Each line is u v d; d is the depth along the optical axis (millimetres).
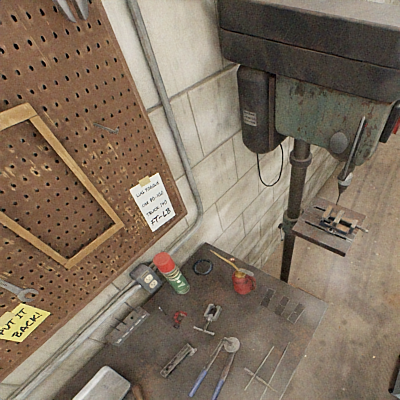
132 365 789
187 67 637
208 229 1085
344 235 1019
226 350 818
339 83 573
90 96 467
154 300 914
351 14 495
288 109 707
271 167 1351
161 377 773
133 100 538
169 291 936
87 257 615
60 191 496
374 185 2740
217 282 964
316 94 638
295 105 688
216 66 716
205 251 1043
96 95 475
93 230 596
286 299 925
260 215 1531
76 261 571
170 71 602
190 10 577
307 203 2464
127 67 499
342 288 2021
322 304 926
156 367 788
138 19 480
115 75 487
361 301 1962
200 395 749
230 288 951
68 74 425
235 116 891
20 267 496
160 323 867
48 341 651
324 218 995
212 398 725
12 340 547
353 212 1093
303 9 508
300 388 1606
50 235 517
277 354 822
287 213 1120
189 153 779
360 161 717
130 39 499
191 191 871
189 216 926
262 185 1357
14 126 397
